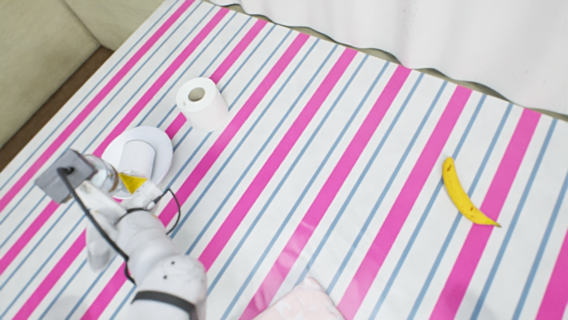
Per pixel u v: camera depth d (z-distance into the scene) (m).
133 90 1.127
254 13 1.179
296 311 0.696
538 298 0.668
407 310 0.702
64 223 0.948
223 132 0.984
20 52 2.213
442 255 0.735
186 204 0.904
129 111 1.088
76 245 0.910
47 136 1.109
